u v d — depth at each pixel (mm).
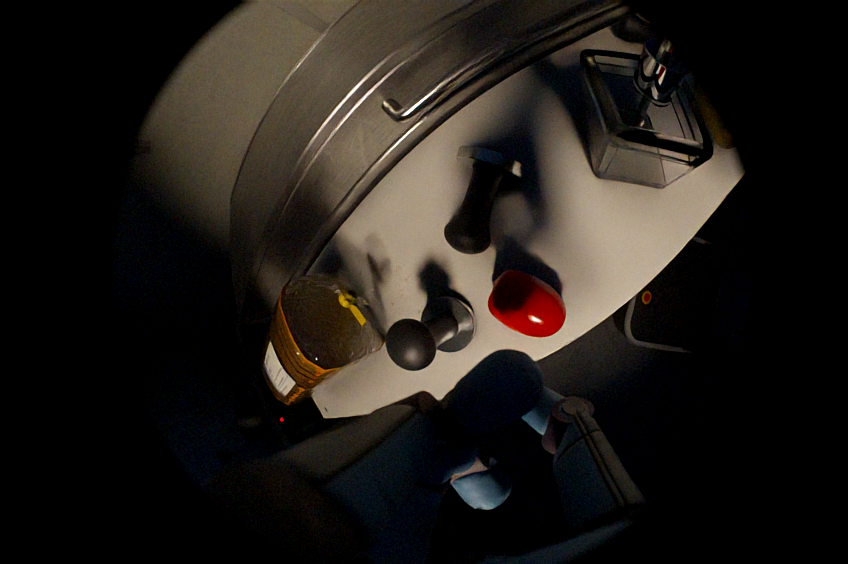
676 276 434
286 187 192
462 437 51
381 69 130
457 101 203
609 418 707
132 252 203
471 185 172
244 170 350
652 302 499
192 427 479
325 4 161
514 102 179
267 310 393
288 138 197
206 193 379
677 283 430
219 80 168
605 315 150
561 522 652
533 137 175
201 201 380
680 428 388
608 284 149
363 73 132
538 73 158
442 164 224
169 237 333
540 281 155
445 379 228
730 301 315
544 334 146
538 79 160
